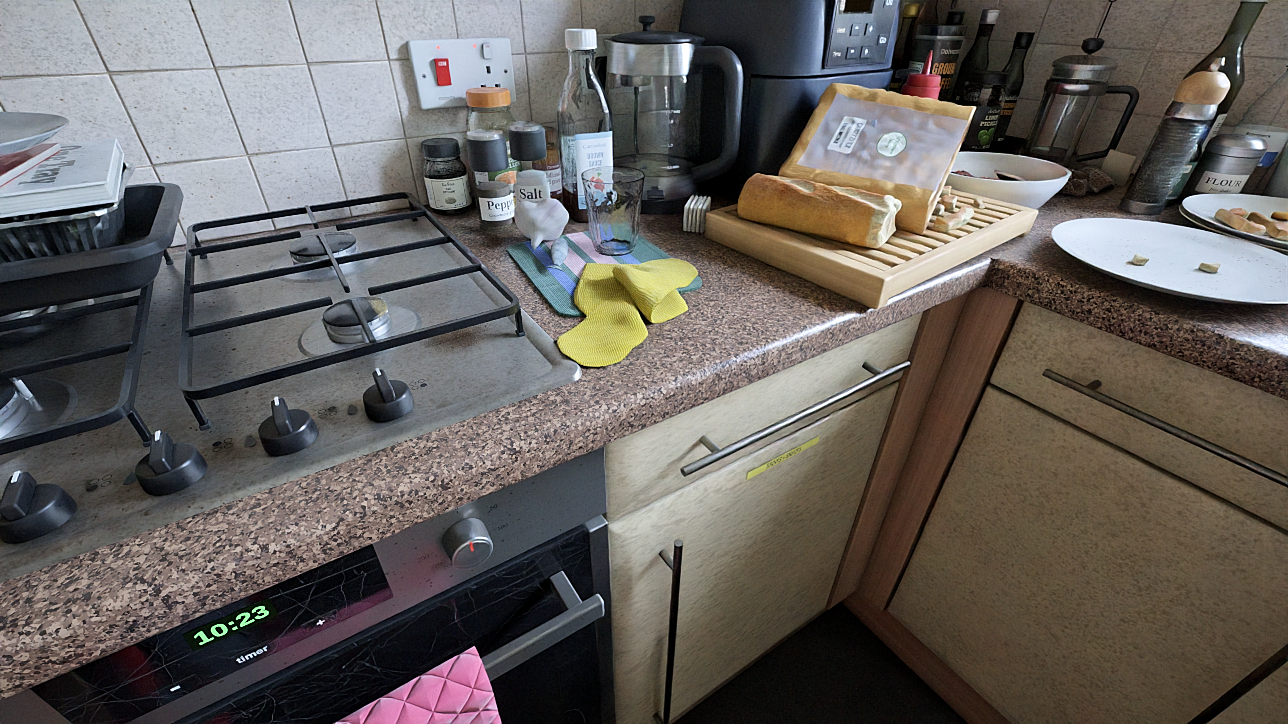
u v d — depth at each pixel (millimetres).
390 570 438
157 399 449
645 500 591
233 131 701
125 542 336
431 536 444
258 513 356
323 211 798
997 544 862
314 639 429
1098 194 942
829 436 755
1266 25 866
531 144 751
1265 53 875
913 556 1019
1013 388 771
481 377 478
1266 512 588
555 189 880
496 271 667
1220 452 576
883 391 795
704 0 814
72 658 306
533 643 497
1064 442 735
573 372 479
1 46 568
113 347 439
